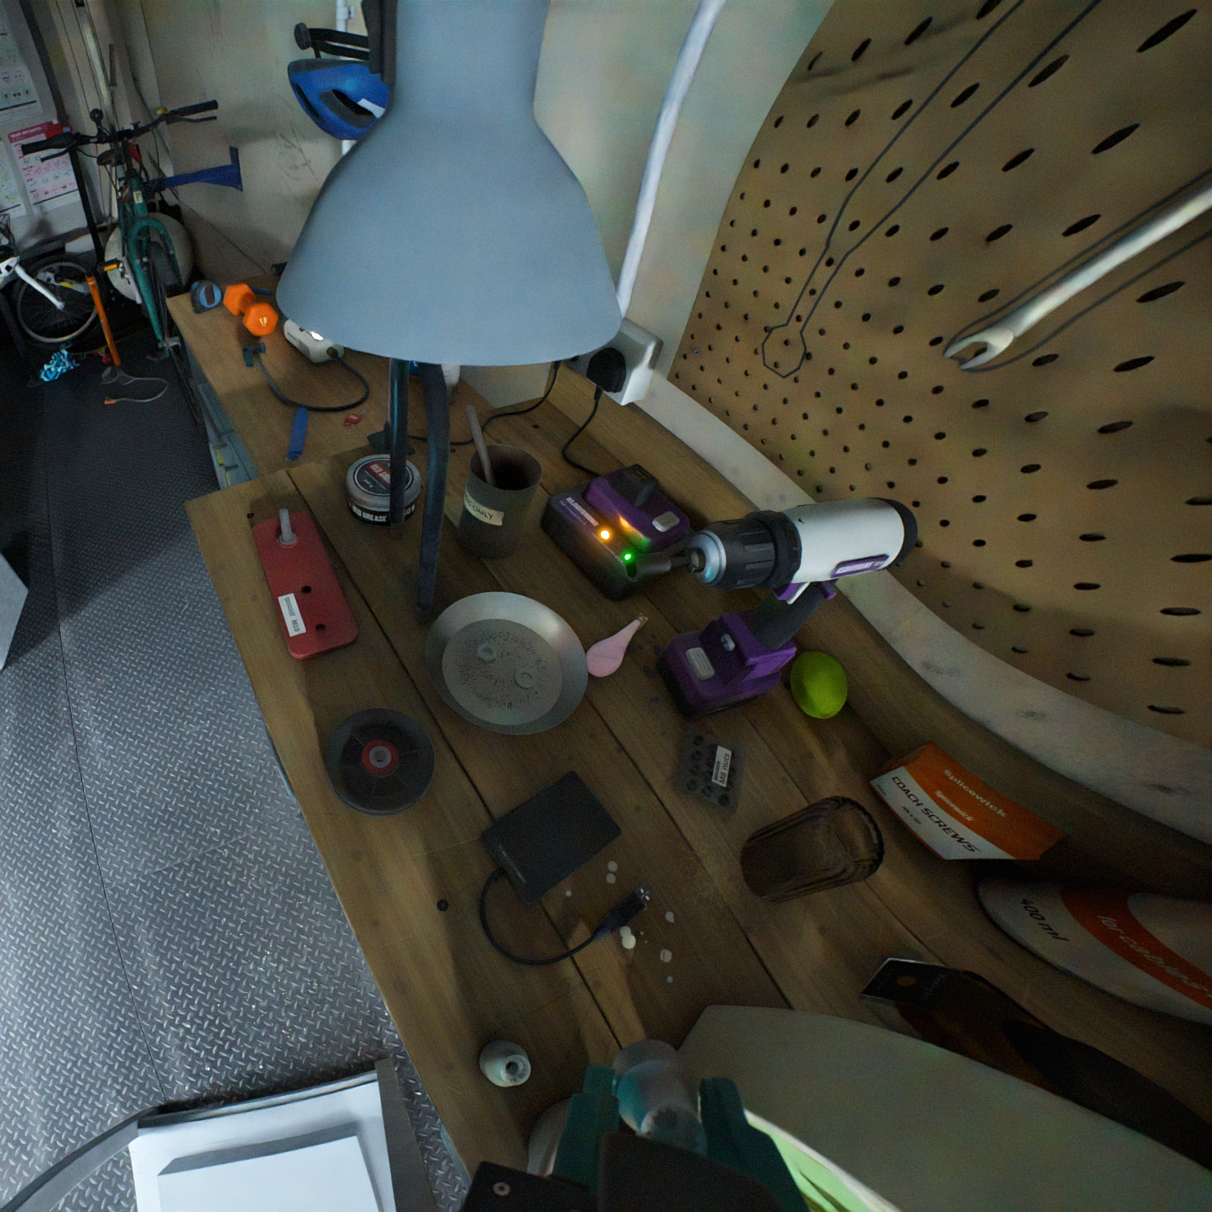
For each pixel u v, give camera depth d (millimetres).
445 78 114
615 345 566
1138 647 263
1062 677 284
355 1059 963
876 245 289
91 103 3298
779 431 425
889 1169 158
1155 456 242
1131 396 241
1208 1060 281
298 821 1283
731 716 438
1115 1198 136
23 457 2270
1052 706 305
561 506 547
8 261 2094
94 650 1613
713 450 535
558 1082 289
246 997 1049
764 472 481
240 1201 639
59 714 1486
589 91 447
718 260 404
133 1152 754
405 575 556
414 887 380
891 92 270
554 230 134
